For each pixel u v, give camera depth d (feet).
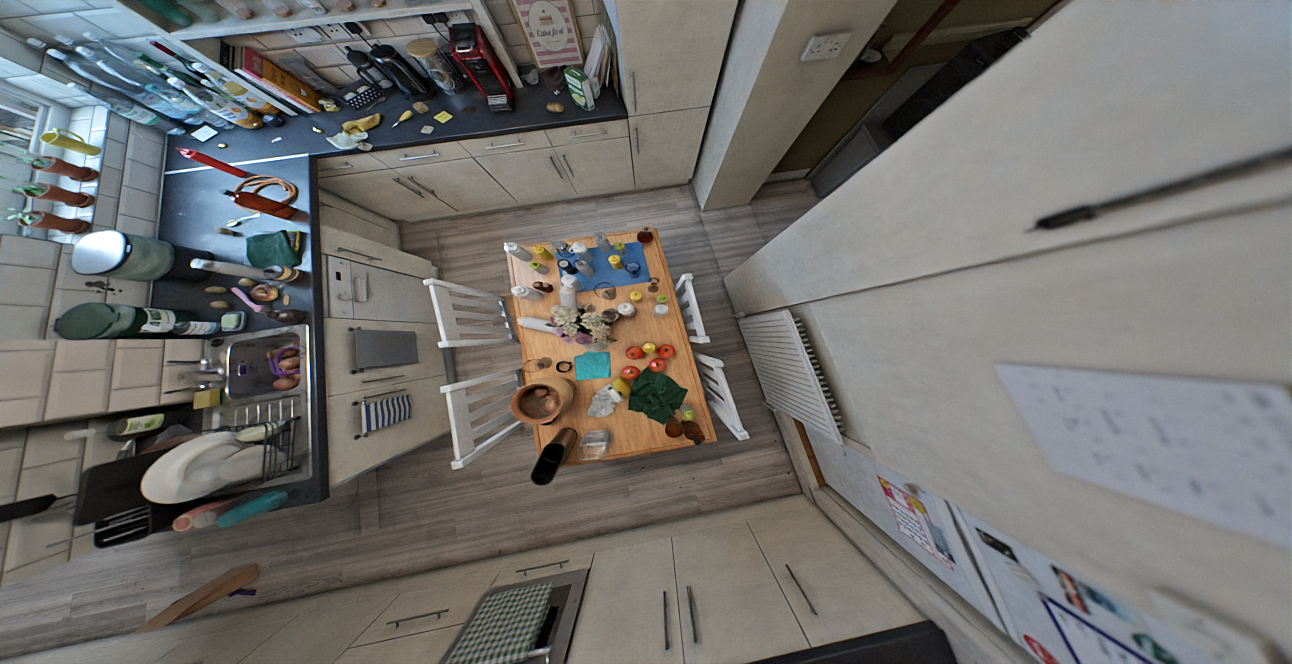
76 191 3.806
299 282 4.086
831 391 4.090
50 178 3.798
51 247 3.410
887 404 3.071
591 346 3.435
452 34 3.870
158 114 4.576
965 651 3.007
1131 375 1.392
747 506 6.083
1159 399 1.332
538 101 4.871
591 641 3.837
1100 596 1.964
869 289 2.860
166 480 2.784
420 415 5.266
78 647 5.338
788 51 3.401
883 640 3.251
